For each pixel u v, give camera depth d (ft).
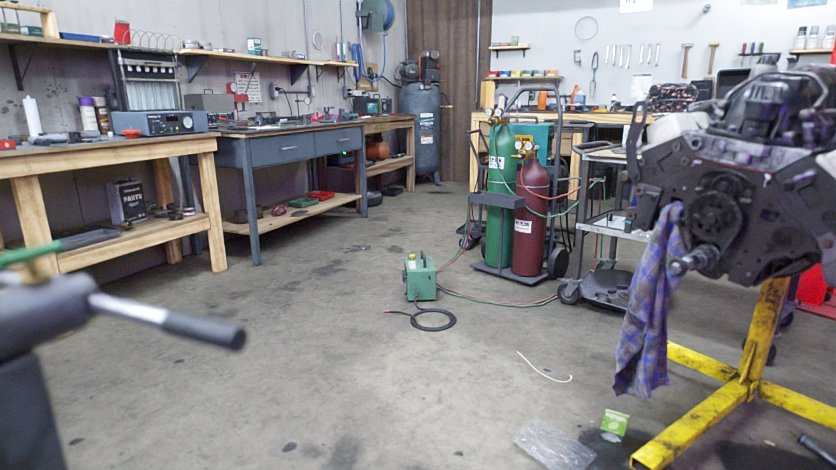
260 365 6.733
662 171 4.574
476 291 9.255
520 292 9.203
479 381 6.345
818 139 3.990
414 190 18.744
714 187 4.071
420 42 20.059
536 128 10.412
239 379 6.402
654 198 4.531
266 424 5.524
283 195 14.279
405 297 8.987
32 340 1.799
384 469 4.856
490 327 7.819
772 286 5.423
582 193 8.043
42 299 1.833
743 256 4.036
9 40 7.216
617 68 17.257
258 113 12.354
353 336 7.537
